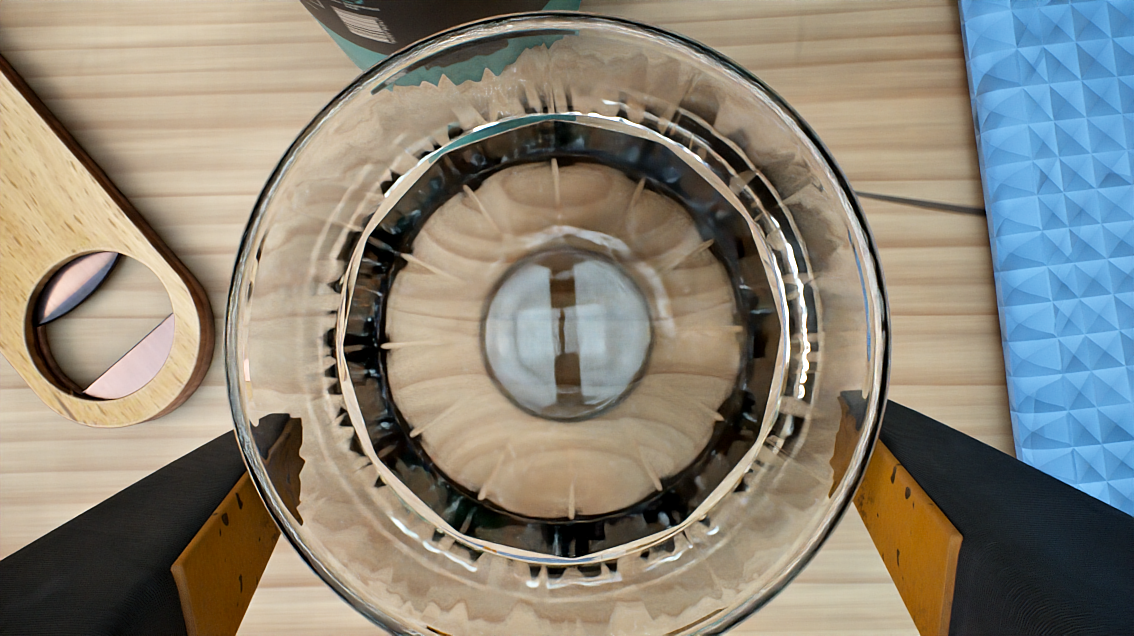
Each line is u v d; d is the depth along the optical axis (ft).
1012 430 0.652
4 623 0.277
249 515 0.379
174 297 0.632
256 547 0.386
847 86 0.657
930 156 0.656
